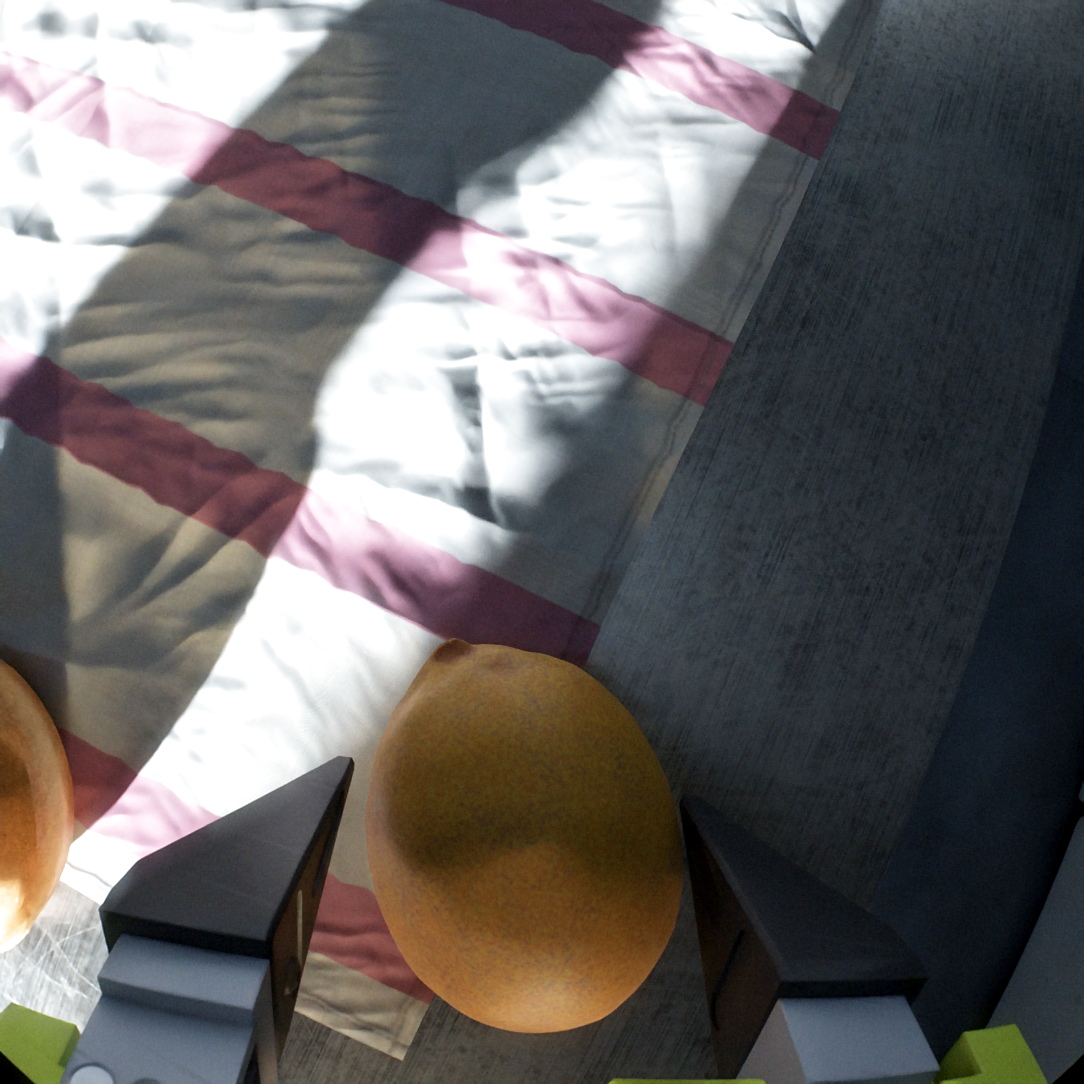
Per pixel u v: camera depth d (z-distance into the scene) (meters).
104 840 0.189
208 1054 0.076
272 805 0.122
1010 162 0.232
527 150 0.224
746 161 0.226
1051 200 0.230
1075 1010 0.830
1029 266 0.226
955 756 1.092
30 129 0.220
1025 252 0.227
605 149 0.225
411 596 0.201
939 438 0.216
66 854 0.177
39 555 0.200
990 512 0.213
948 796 1.082
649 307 0.217
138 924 0.086
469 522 0.206
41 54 0.224
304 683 0.198
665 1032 0.188
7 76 0.223
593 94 0.227
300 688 0.198
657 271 0.219
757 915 0.108
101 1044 0.073
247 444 0.207
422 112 0.224
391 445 0.209
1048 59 0.240
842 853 0.197
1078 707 1.109
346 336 0.213
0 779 0.159
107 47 0.225
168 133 0.221
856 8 0.238
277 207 0.218
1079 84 0.239
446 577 0.204
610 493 0.209
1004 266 0.225
